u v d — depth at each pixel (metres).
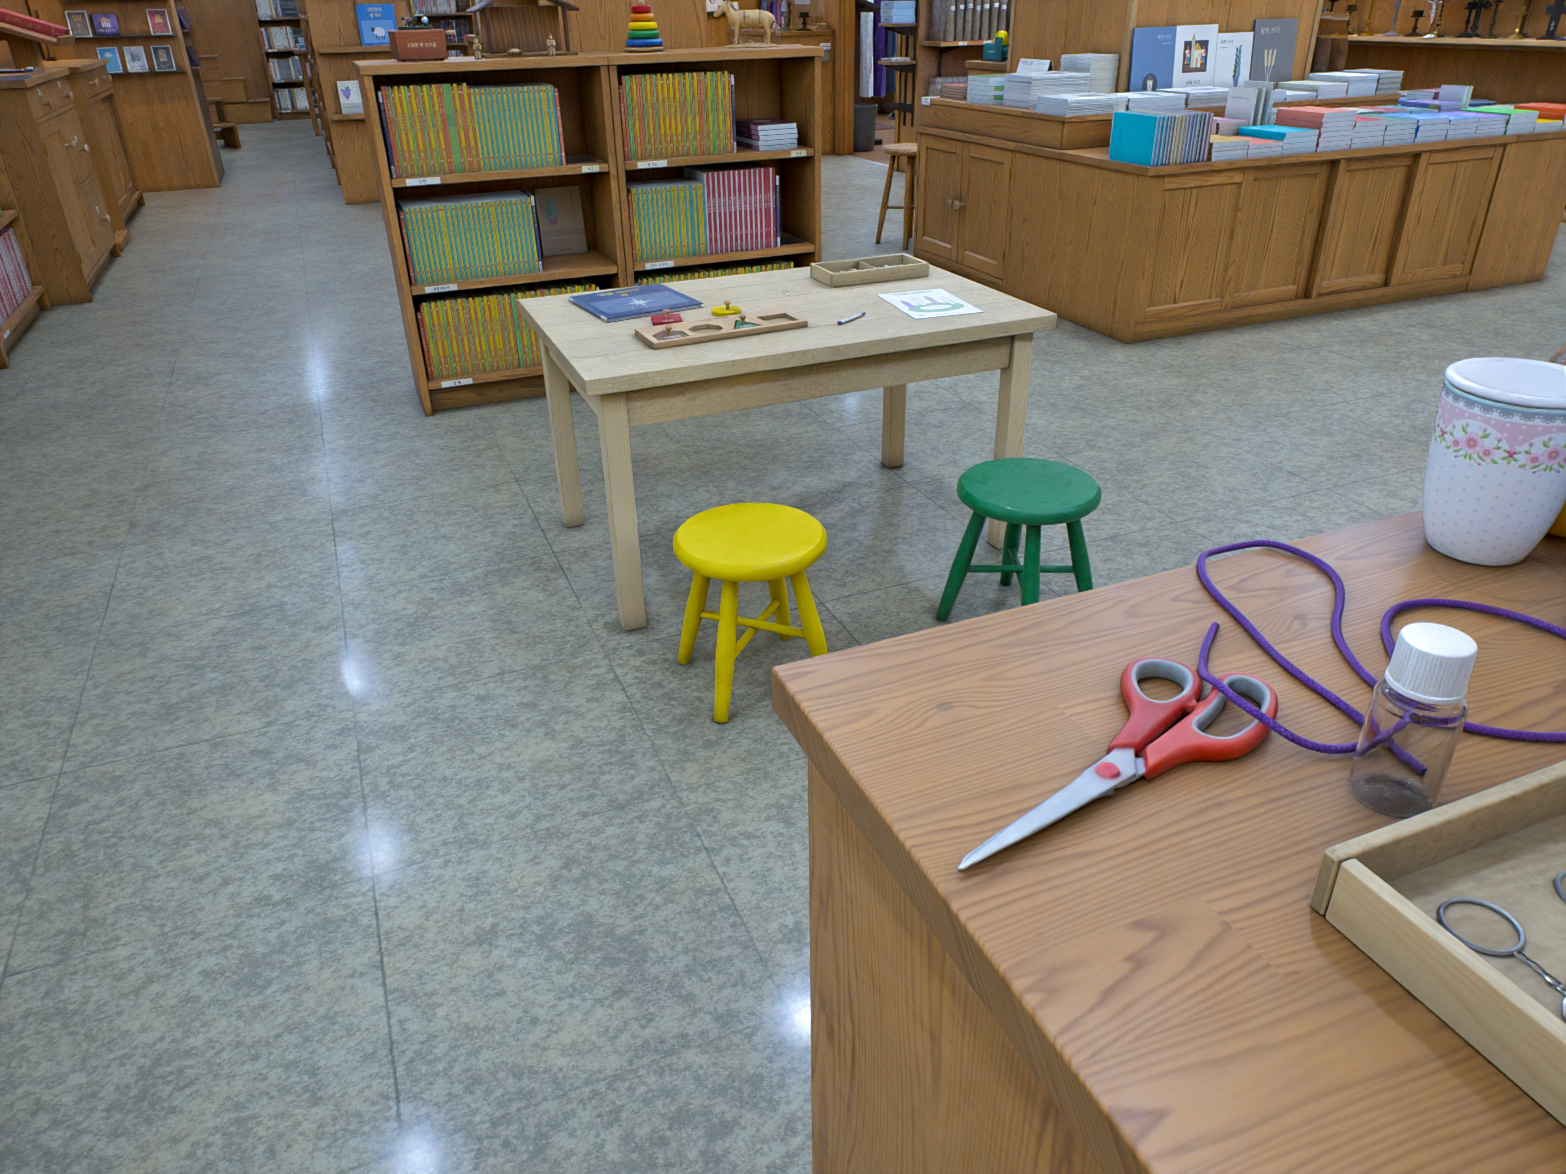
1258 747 0.520
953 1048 0.499
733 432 3.060
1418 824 0.427
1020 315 2.133
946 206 4.656
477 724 1.845
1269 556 0.694
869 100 11.200
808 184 3.426
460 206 3.040
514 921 1.447
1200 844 0.462
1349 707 0.540
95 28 6.845
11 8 6.296
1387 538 0.713
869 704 0.558
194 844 1.594
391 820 1.632
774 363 1.946
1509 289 4.301
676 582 2.280
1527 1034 0.350
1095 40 4.251
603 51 3.232
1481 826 0.442
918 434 3.017
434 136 2.939
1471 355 3.552
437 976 1.368
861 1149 0.664
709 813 1.631
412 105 2.887
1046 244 4.048
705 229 3.335
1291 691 0.561
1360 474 2.709
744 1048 1.265
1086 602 0.647
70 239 4.471
